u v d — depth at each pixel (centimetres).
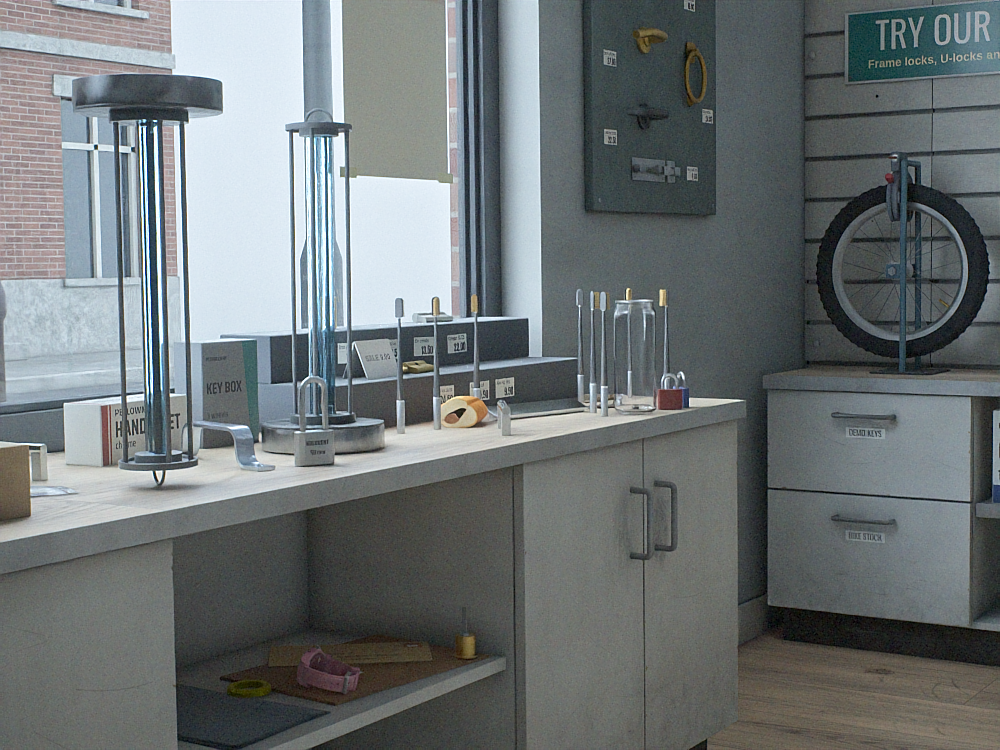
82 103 170.6
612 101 312.6
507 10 296.7
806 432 365.2
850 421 359.3
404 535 230.4
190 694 203.2
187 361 179.4
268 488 175.4
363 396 233.2
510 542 220.7
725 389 364.3
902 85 384.7
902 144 385.6
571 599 230.9
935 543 350.7
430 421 246.1
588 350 311.8
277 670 214.3
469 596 225.0
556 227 300.5
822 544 364.8
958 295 362.9
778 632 384.6
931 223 383.3
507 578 221.3
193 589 220.3
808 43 396.7
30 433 208.3
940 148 380.7
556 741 228.4
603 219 315.3
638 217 327.4
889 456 355.0
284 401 230.3
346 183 209.6
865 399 357.1
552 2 297.2
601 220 314.7
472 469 206.1
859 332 375.2
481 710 225.1
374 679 209.1
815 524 365.4
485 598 223.5
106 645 156.1
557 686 228.2
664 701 256.4
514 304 299.9
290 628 237.7
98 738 155.5
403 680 208.4
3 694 145.7
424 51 282.6
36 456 183.9
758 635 381.0
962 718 311.5
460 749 227.5
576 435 228.0
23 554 145.5
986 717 312.0
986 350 377.9
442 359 267.1
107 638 156.2
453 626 226.8
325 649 224.3
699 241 351.2
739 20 365.3
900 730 304.2
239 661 221.1
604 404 249.9
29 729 148.4
